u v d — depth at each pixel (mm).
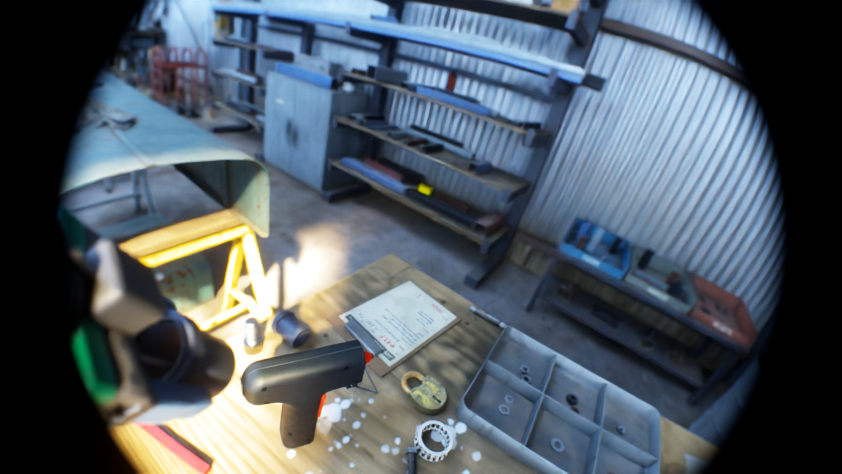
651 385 1844
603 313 2118
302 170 2993
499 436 460
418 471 416
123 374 92
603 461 476
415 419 483
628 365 1963
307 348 546
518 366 622
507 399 547
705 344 1943
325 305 644
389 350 581
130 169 621
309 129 2772
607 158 2157
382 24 2086
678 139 1867
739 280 1863
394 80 2342
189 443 364
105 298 88
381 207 3084
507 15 1915
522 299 2330
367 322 627
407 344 604
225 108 3483
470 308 730
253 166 968
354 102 2748
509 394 559
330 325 603
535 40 2156
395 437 451
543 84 2230
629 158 2070
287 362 335
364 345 568
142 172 1759
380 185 2542
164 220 1611
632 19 1794
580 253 1892
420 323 660
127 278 97
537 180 2317
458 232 3012
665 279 1972
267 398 323
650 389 1812
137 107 1012
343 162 2758
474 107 1974
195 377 157
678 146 1888
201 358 156
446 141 2482
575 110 2163
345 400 482
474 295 2230
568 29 1511
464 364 601
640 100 1922
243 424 408
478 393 547
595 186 2258
